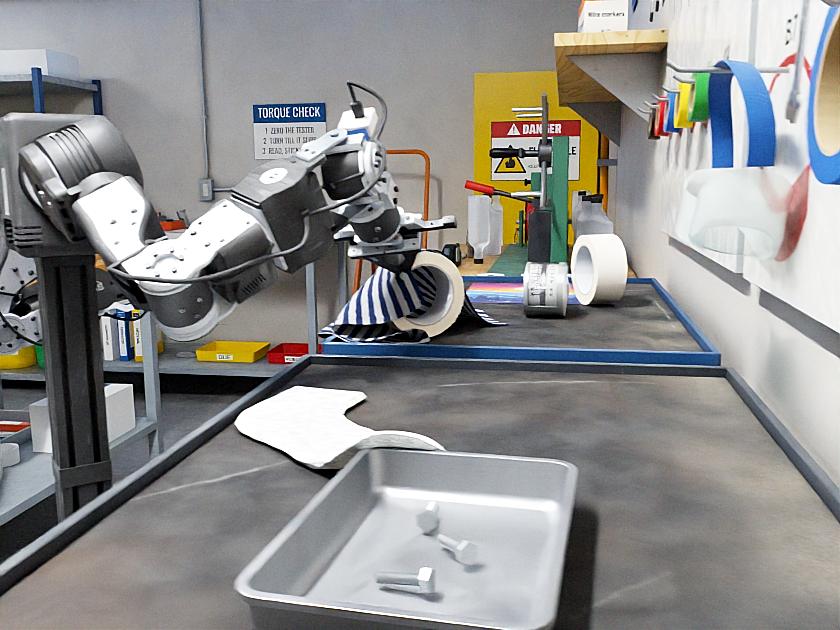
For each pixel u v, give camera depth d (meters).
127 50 4.624
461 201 4.436
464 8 4.265
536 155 2.024
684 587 0.410
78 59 4.684
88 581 0.421
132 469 3.297
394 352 0.960
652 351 0.909
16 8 4.698
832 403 0.602
